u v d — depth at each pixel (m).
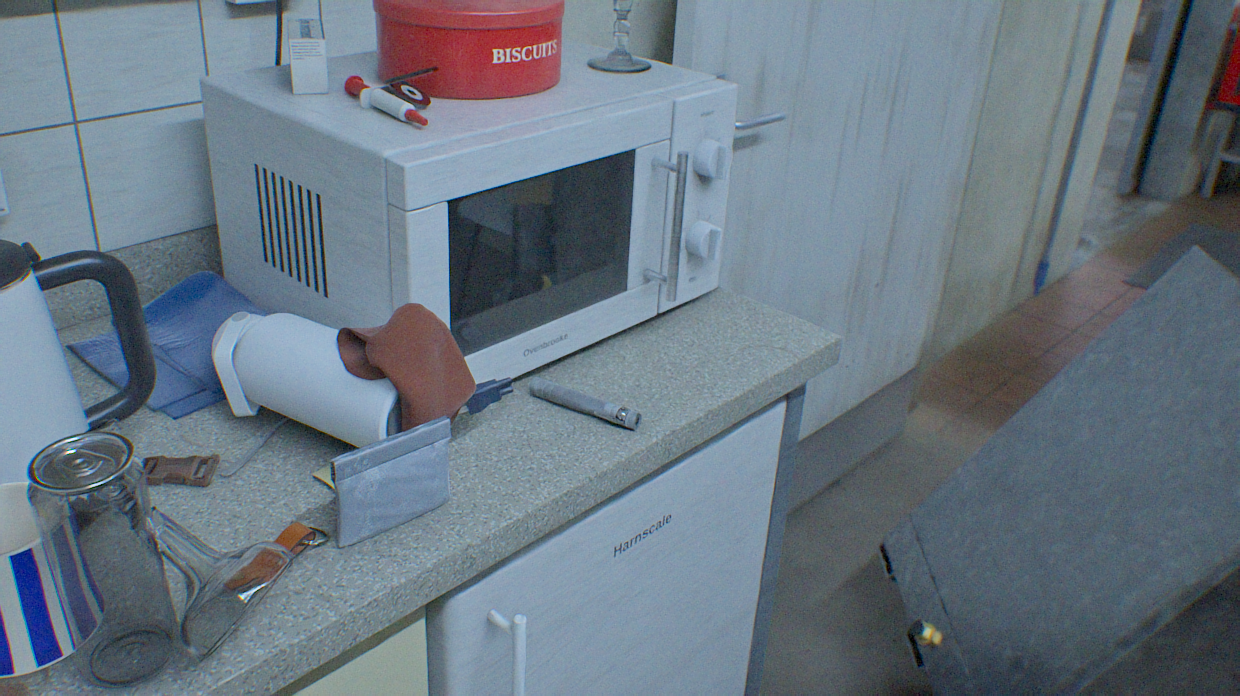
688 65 1.587
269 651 0.745
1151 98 4.293
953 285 3.002
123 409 0.903
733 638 1.336
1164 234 4.118
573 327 1.116
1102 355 1.657
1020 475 1.665
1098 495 1.500
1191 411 1.439
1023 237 3.278
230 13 1.182
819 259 2.073
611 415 1.025
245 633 0.760
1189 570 1.301
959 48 2.196
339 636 0.786
